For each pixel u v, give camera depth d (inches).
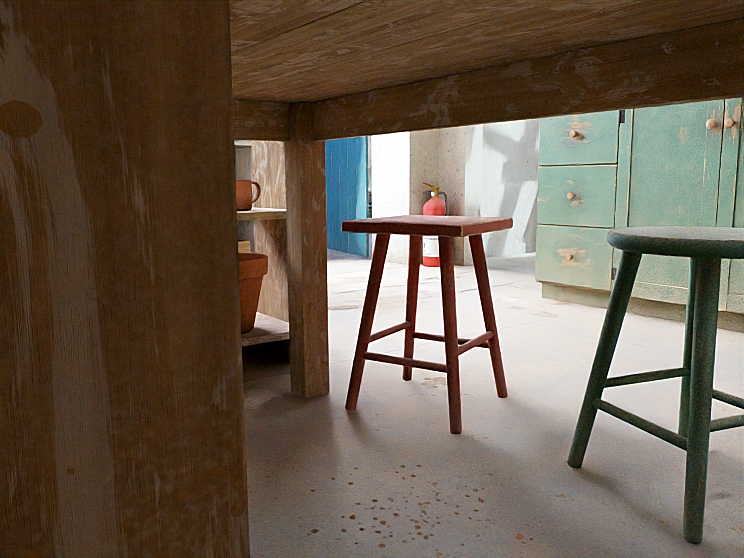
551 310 104.78
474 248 59.42
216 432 5.76
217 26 5.34
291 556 36.09
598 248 103.05
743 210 84.95
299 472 46.62
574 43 34.71
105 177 4.95
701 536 37.00
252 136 57.74
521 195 185.55
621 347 81.11
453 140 159.63
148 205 5.17
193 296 5.49
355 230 56.01
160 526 5.54
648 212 95.83
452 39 33.60
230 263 5.66
